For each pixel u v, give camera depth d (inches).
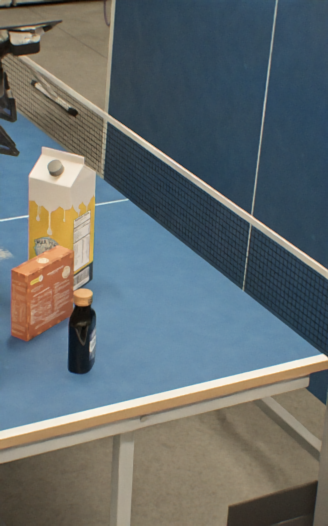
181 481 132.39
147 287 102.75
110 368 91.65
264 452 137.67
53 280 94.94
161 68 136.00
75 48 258.07
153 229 112.30
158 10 134.92
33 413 86.13
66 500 128.66
